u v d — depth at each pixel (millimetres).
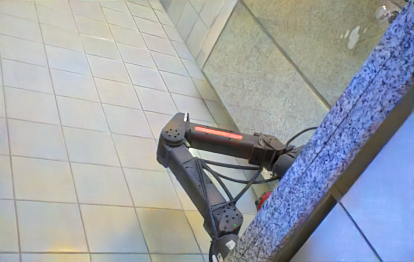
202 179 1096
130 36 2135
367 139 715
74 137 1435
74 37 1904
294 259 855
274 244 829
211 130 1259
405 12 670
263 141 1256
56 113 1485
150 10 2476
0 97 1425
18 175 1223
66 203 1222
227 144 1247
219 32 1825
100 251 1154
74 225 1179
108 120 1577
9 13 1822
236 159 1743
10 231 1085
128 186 1375
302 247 843
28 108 1443
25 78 1552
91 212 1236
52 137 1392
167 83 1952
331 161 747
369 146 776
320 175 762
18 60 1612
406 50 661
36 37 1776
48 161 1309
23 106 1440
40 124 1412
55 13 1988
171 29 2405
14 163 1249
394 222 700
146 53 2077
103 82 1743
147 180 1432
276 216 834
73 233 1159
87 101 1607
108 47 1965
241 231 1443
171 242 1280
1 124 1339
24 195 1182
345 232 770
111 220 1246
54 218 1169
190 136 1240
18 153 1282
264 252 847
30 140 1341
